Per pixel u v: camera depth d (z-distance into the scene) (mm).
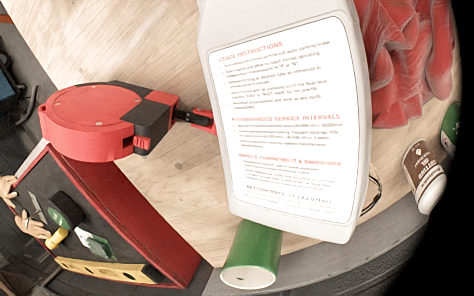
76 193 410
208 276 354
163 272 359
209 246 338
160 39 267
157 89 292
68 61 359
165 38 264
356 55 83
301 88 119
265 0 126
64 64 366
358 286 88
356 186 85
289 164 134
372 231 138
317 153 113
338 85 96
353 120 88
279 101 136
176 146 305
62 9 331
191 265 396
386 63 108
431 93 82
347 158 92
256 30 139
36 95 1988
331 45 95
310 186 118
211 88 192
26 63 1984
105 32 304
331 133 103
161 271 361
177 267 376
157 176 341
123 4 277
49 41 369
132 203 421
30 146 2359
